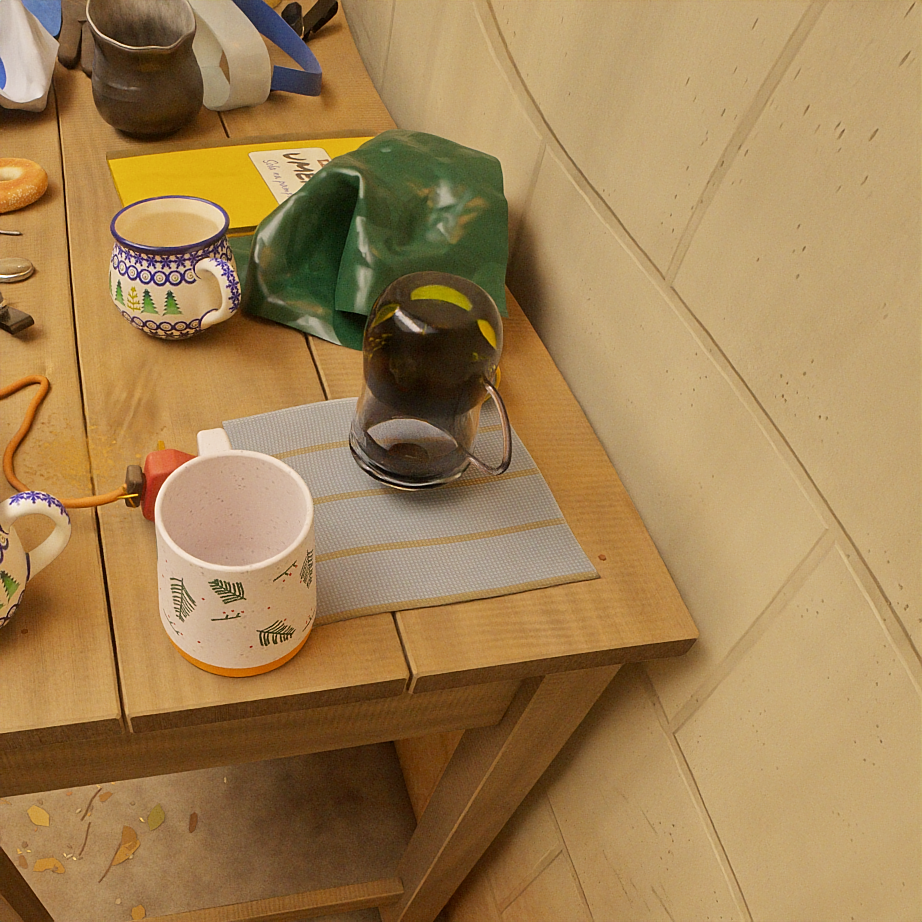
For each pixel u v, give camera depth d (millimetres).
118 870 1301
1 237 715
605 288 587
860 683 426
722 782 573
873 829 433
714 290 468
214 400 612
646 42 506
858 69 391
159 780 1371
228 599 443
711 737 578
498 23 665
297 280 644
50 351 635
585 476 588
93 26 730
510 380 632
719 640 551
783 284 416
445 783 862
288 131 824
